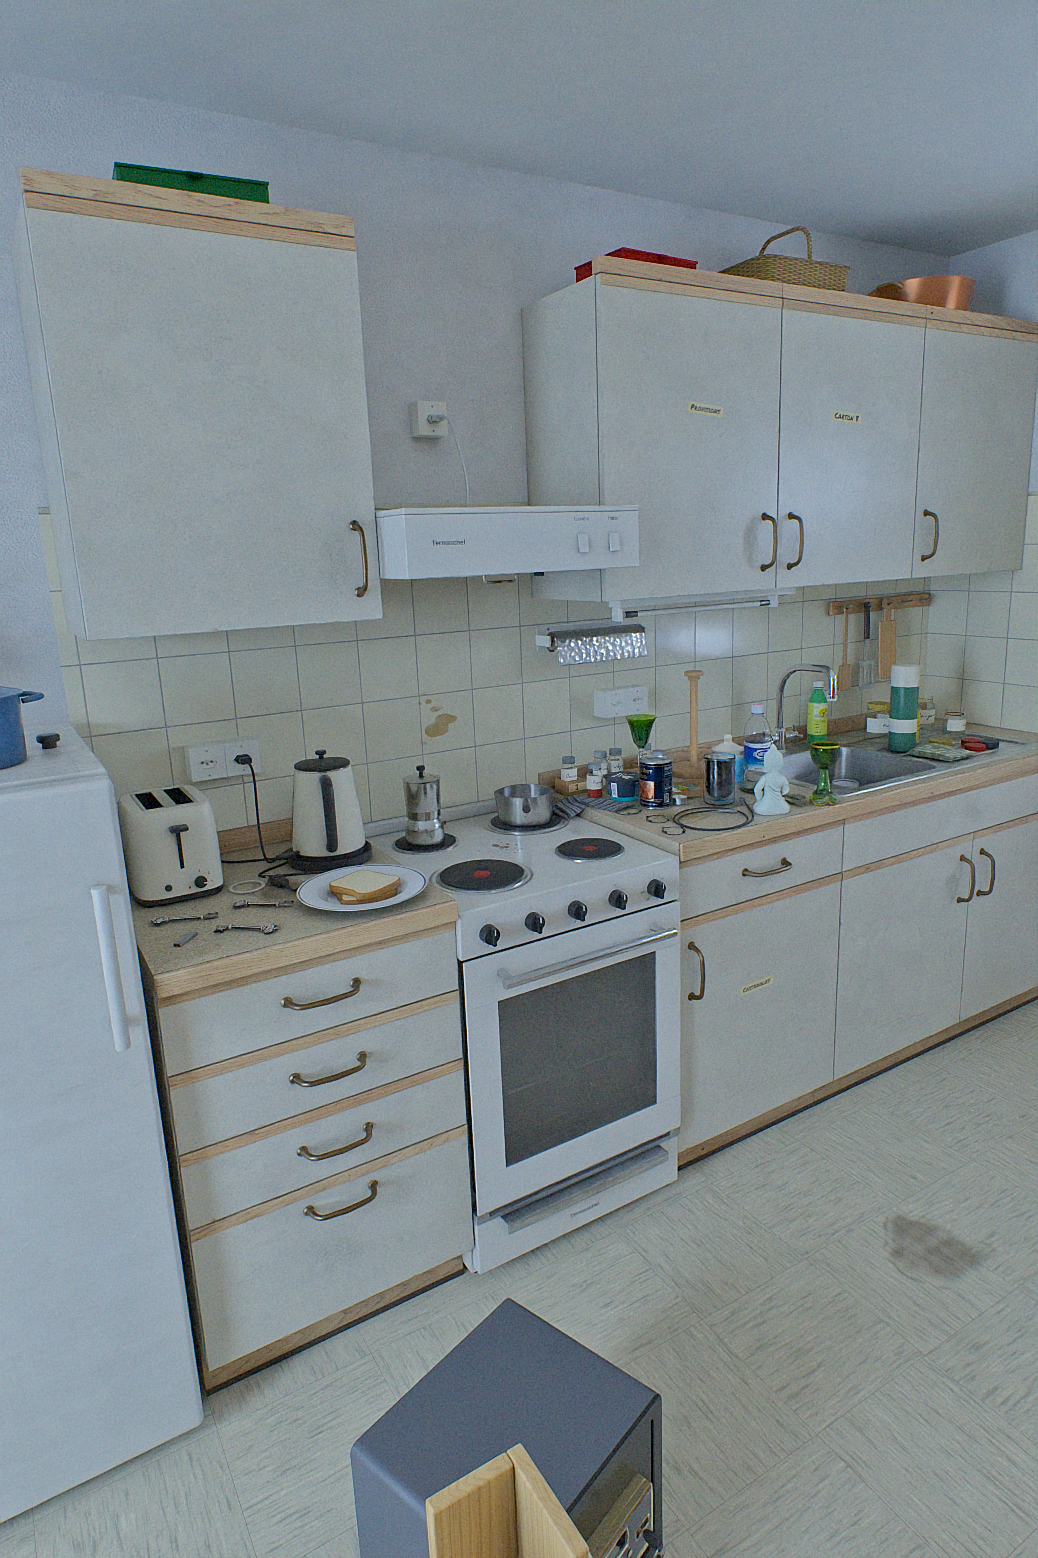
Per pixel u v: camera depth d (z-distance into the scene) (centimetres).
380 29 158.1
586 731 259.3
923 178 234.0
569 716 255.4
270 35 158.6
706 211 250.0
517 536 185.0
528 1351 147.8
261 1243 169.4
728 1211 219.5
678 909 206.8
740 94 186.1
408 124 193.7
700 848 207.0
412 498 220.8
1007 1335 182.9
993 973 283.6
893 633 312.2
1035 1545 145.0
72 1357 150.7
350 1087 173.4
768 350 226.9
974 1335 183.2
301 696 215.0
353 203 201.9
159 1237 154.8
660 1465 142.7
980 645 313.2
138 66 166.9
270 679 210.5
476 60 169.3
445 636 231.5
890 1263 202.0
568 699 254.2
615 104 188.3
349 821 196.8
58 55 162.3
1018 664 302.9
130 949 144.2
